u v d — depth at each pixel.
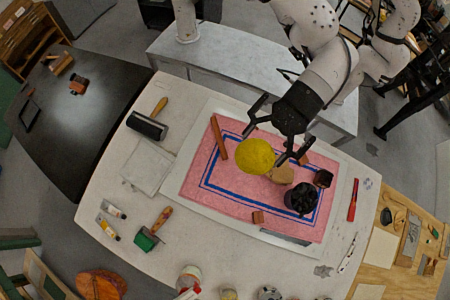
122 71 0.765
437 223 0.617
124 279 1.220
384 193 0.677
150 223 0.580
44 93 0.728
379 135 1.707
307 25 0.219
